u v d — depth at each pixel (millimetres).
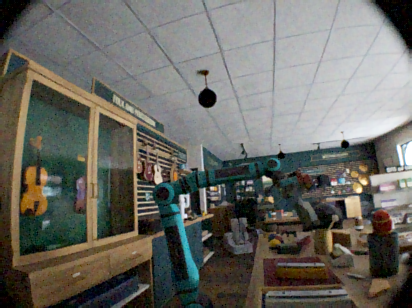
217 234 5989
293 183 881
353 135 6497
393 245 629
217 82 3046
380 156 7310
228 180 999
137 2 1646
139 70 2629
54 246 1329
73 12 1636
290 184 882
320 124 5242
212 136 5700
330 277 718
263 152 8301
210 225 4225
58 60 2234
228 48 2340
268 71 2830
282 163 8709
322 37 2165
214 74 2847
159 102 3551
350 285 630
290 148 7873
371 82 3143
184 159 4429
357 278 672
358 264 804
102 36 1985
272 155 8883
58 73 2472
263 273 864
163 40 2143
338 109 4284
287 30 2073
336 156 8081
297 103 3924
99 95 2300
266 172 983
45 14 1579
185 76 2848
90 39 1995
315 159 8318
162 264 2120
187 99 3514
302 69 2805
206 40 2191
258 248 1306
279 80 3082
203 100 2611
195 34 2093
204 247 4090
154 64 2537
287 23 1974
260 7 1779
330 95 3620
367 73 2878
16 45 1846
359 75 2943
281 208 8453
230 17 1892
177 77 2858
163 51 2317
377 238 663
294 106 4058
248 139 6254
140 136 2911
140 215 2686
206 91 2601
